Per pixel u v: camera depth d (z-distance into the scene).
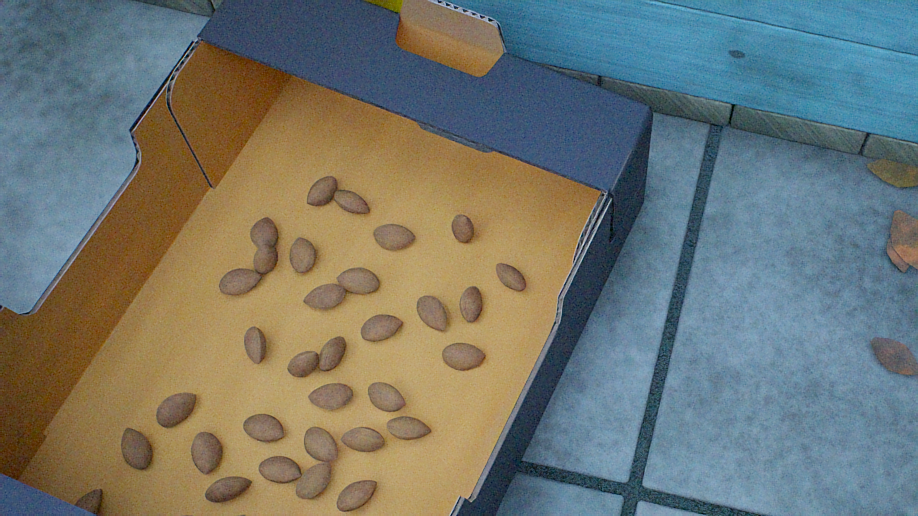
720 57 0.933
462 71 0.912
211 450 0.845
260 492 0.848
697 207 0.986
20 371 0.803
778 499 0.873
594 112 0.849
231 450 0.860
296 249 0.919
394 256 0.939
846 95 0.942
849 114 0.963
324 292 0.903
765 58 0.922
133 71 1.009
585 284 0.850
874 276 0.962
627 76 0.982
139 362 0.886
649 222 0.972
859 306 0.948
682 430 0.893
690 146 1.008
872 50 0.887
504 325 0.918
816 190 0.995
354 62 0.856
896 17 0.849
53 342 0.828
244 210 0.949
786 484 0.878
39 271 0.921
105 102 0.993
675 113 1.014
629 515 0.866
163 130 0.860
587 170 0.827
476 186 0.972
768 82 0.948
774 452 0.889
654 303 0.939
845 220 0.984
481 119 0.841
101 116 0.987
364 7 0.879
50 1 1.036
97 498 0.823
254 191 0.958
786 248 0.968
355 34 0.867
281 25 0.867
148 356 0.889
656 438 0.889
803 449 0.892
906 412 0.910
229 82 0.915
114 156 0.971
